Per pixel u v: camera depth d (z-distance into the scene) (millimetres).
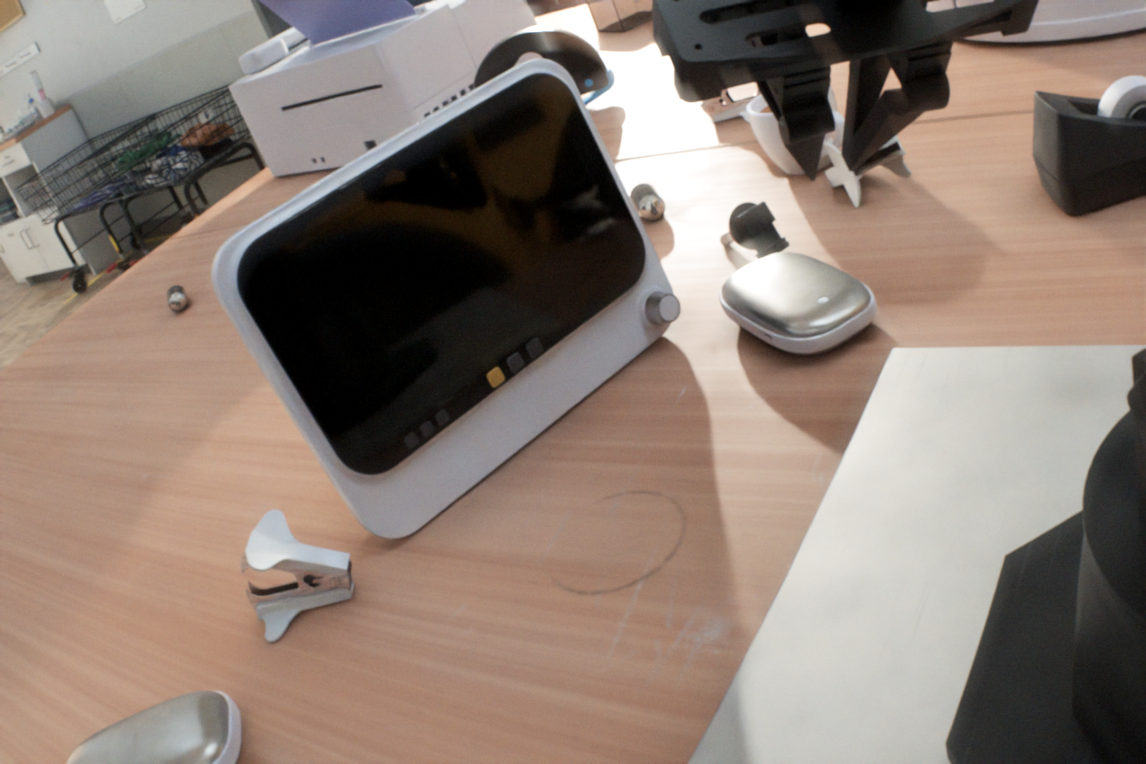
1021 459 398
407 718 427
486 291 550
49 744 496
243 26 3976
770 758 328
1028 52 806
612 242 592
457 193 537
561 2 3357
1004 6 341
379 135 1216
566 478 537
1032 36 804
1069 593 321
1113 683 243
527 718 403
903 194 666
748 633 398
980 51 847
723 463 498
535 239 564
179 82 4388
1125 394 402
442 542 530
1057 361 440
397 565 527
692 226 747
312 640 498
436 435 542
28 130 4735
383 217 515
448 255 537
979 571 359
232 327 949
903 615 357
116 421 863
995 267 549
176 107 4505
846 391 508
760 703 350
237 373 843
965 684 310
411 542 540
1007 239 569
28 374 1115
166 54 4318
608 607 442
